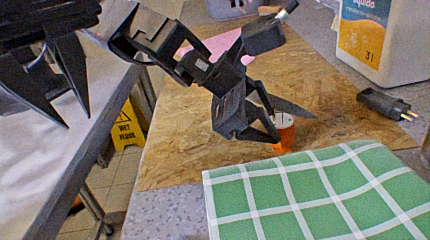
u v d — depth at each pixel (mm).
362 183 290
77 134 505
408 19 438
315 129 445
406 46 464
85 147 486
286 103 519
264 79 624
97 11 272
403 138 397
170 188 386
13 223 346
